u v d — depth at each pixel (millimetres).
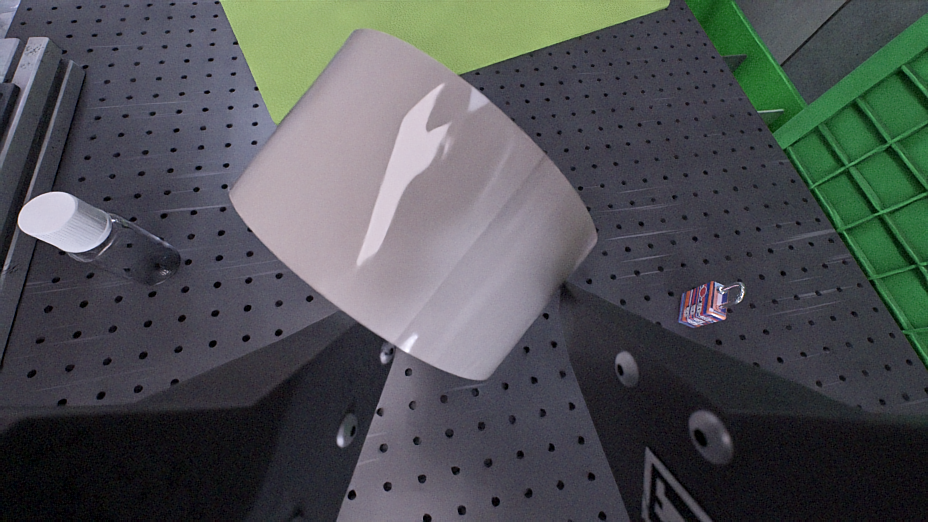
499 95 397
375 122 64
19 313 268
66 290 277
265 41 396
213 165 332
